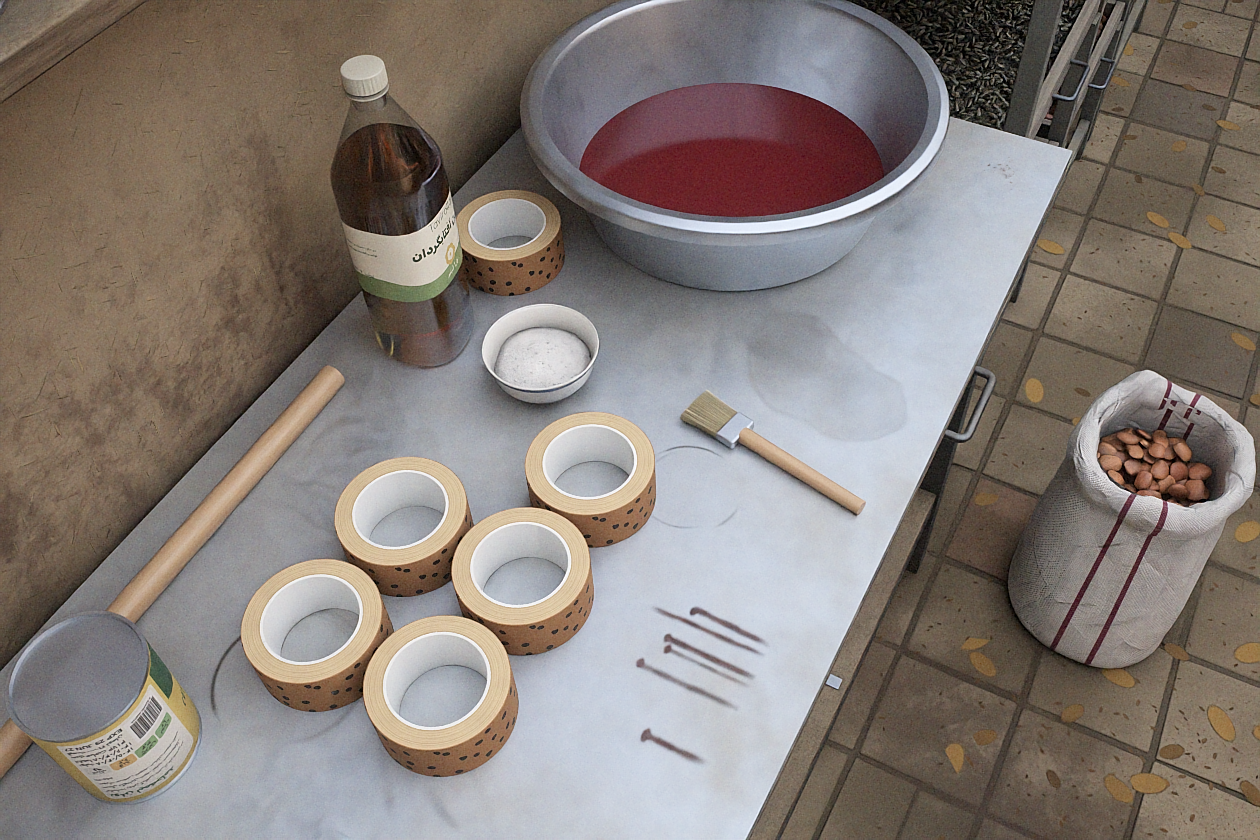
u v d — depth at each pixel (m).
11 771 0.873
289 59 0.997
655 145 1.286
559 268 1.205
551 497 0.961
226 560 0.992
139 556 0.998
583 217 1.263
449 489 0.970
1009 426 2.123
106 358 0.931
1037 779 1.694
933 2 1.790
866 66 1.265
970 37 1.739
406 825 0.838
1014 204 1.251
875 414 1.069
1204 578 1.903
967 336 1.128
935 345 1.122
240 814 0.847
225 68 0.934
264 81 0.979
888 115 1.243
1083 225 2.476
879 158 1.256
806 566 0.967
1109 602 1.673
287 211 1.068
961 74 1.673
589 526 0.961
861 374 1.102
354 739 0.882
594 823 0.834
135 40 0.843
